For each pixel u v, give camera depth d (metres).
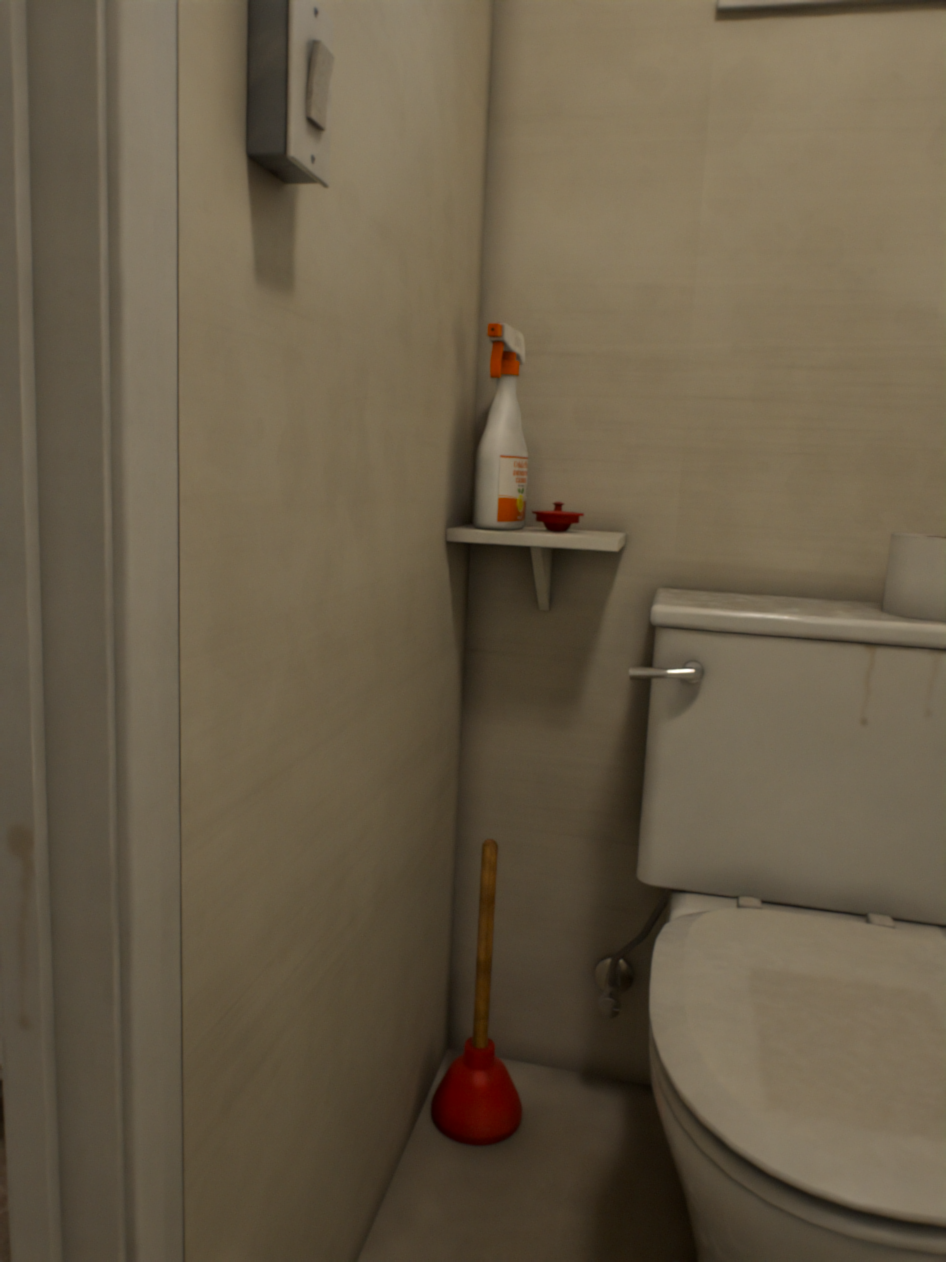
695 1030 0.855
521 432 1.280
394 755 1.097
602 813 1.415
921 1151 0.709
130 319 0.527
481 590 1.407
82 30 0.497
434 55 1.032
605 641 1.376
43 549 0.549
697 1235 0.871
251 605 0.698
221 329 0.621
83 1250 0.621
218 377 0.623
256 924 0.752
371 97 0.855
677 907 1.158
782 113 1.222
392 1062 1.197
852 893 1.144
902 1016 0.892
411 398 1.051
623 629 1.367
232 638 0.672
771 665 1.127
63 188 0.513
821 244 1.234
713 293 1.273
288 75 0.618
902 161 1.199
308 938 0.869
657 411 1.312
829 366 1.254
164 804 0.598
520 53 1.283
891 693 1.100
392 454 1.000
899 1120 0.744
